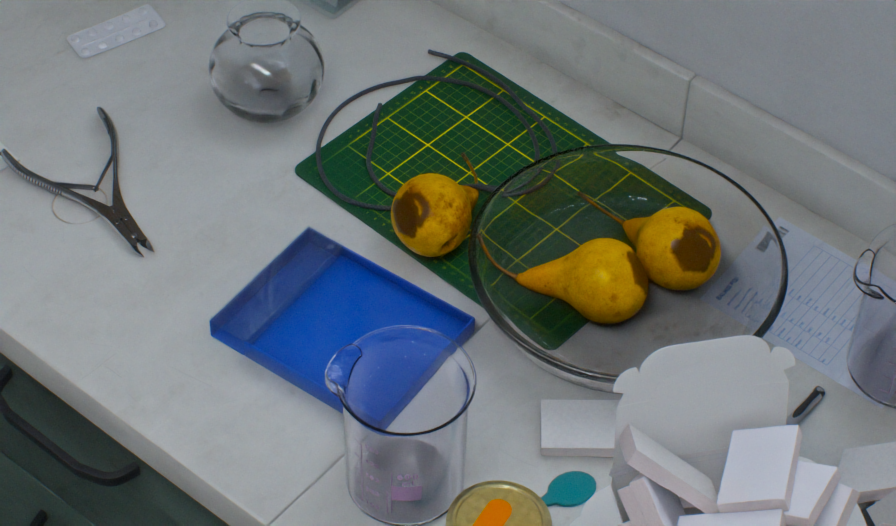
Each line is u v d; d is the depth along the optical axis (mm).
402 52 1763
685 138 1687
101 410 1479
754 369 1304
